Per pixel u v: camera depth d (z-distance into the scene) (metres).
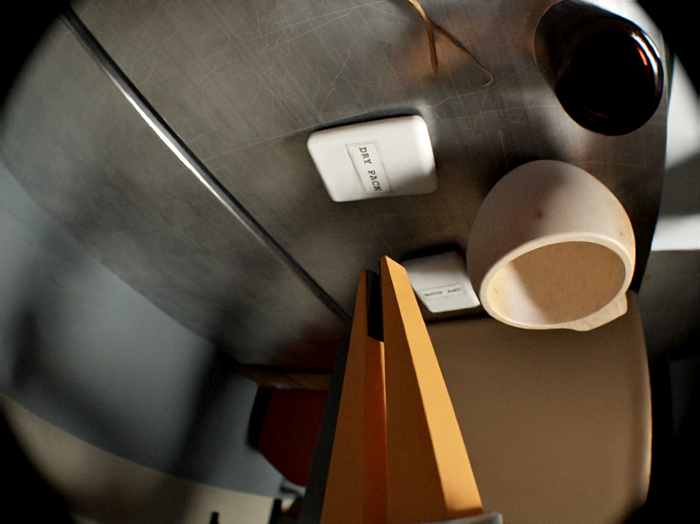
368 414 0.106
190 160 0.257
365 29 0.150
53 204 0.348
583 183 0.141
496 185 0.186
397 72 0.168
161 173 0.266
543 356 0.285
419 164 0.197
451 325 0.363
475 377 0.313
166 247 0.367
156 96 0.200
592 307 0.181
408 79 0.170
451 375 0.329
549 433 0.238
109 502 0.404
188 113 0.211
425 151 0.191
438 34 0.144
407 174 0.205
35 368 0.371
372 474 0.092
